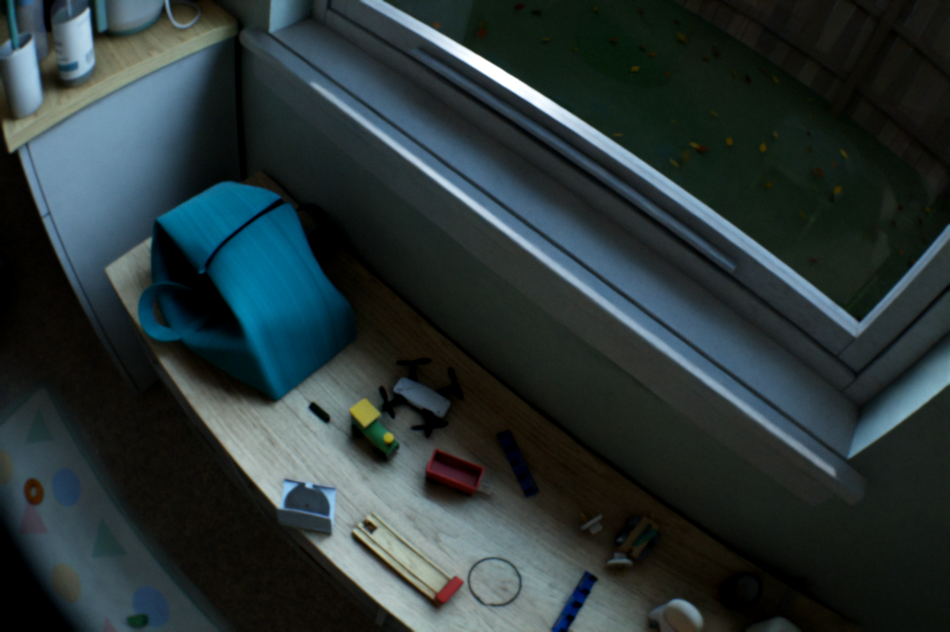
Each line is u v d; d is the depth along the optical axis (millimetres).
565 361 743
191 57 759
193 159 897
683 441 690
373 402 746
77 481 901
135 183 793
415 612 564
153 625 763
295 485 627
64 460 915
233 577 947
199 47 750
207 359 653
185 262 716
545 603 615
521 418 797
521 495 716
